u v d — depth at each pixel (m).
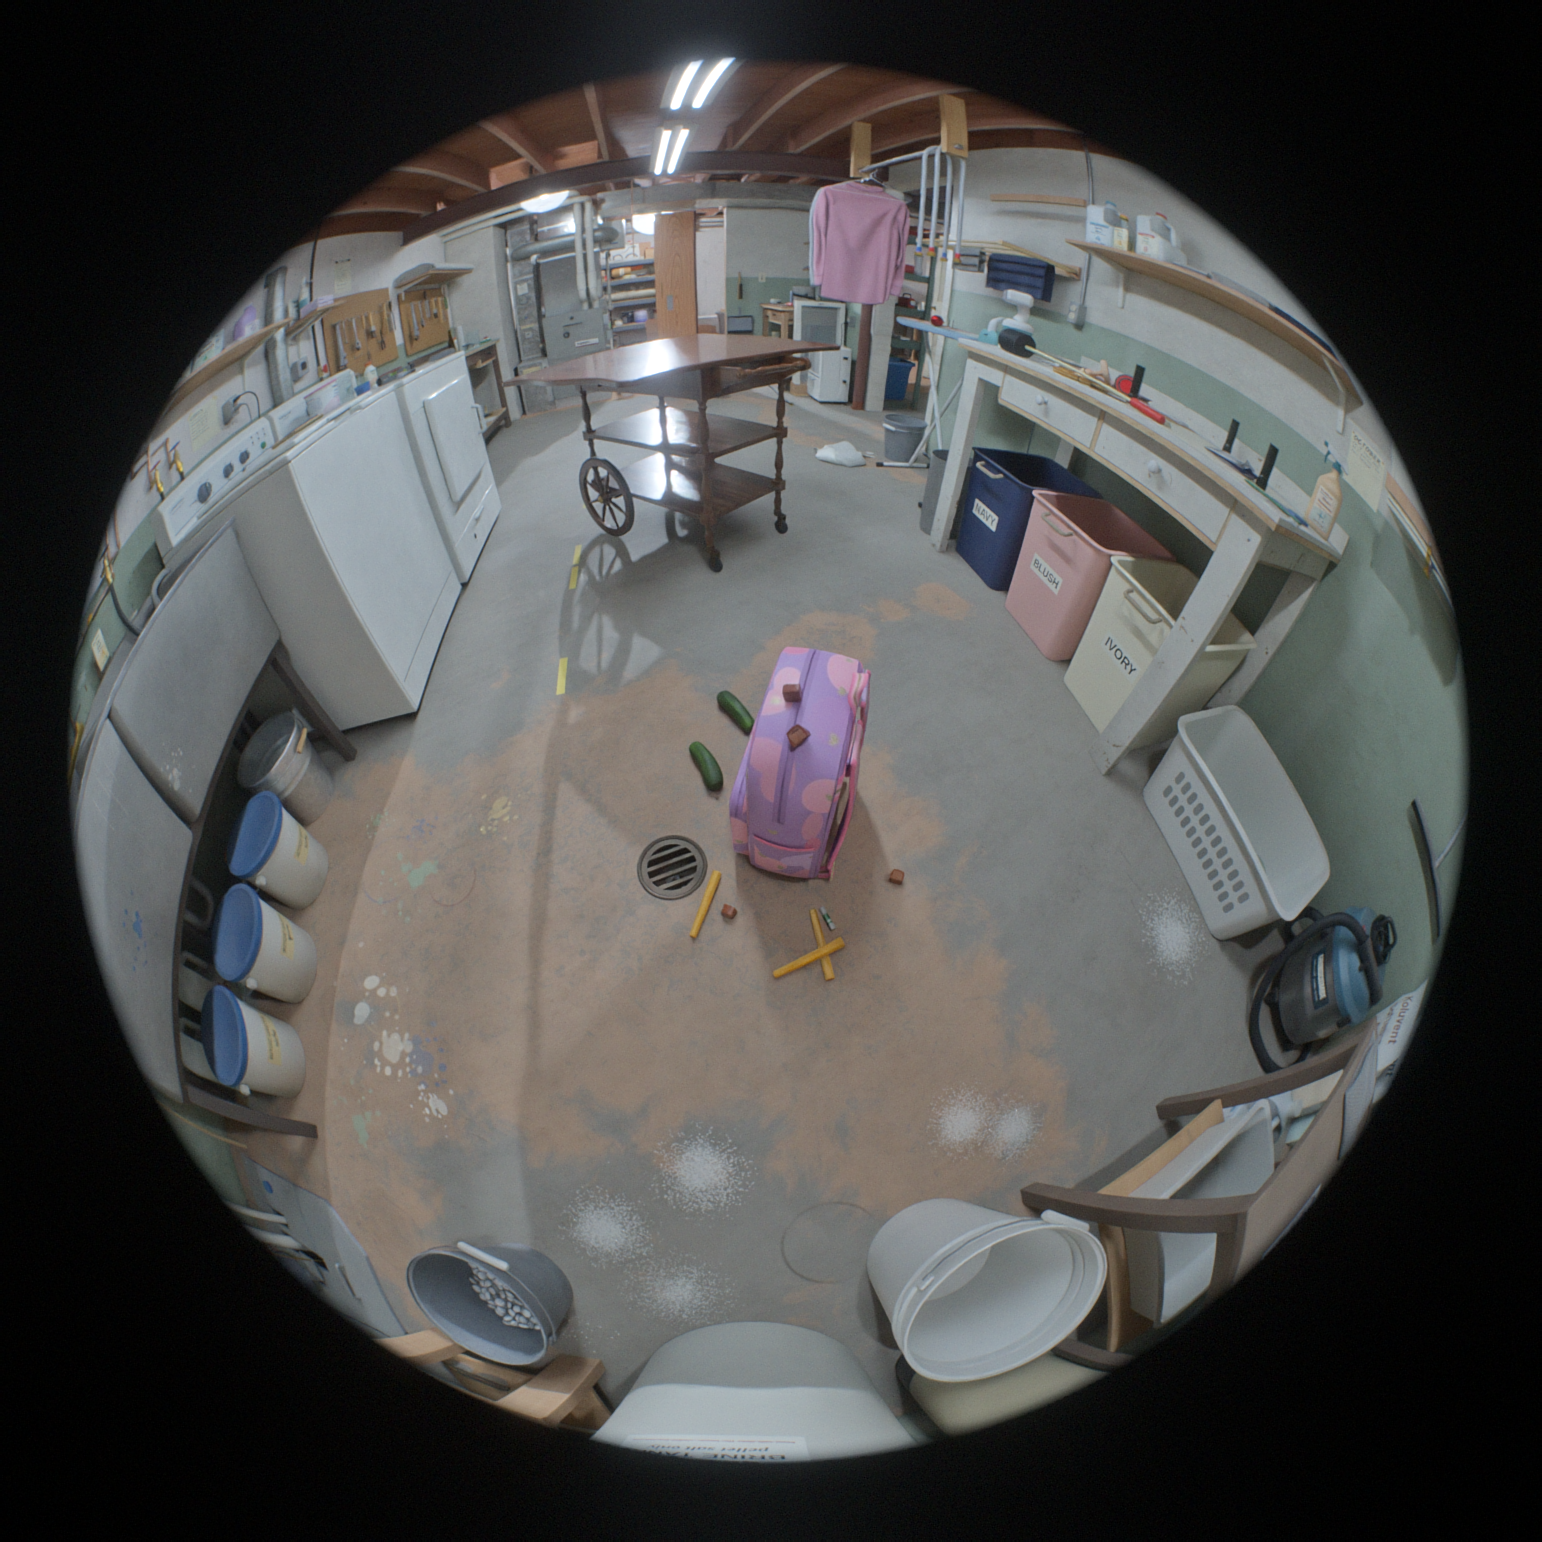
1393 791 0.506
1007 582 1.691
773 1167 0.695
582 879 1.028
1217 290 0.418
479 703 1.339
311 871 0.910
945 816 1.138
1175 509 0.770
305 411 0.976
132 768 0.304
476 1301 0.379
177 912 0.389
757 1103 0.770
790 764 0.747
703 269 4.412
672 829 1.109
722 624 1.546
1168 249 0.466
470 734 1.267
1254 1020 0.711
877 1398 0.229
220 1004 0.502
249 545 0.666
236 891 0.673
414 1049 0.762
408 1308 0.314
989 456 1.583
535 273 2.631
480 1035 0.805
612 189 2.026
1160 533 1.297
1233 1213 0.161
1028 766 1.230
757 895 1.020
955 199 1.287
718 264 4.383
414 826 1.084
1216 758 1.141
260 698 1.005
